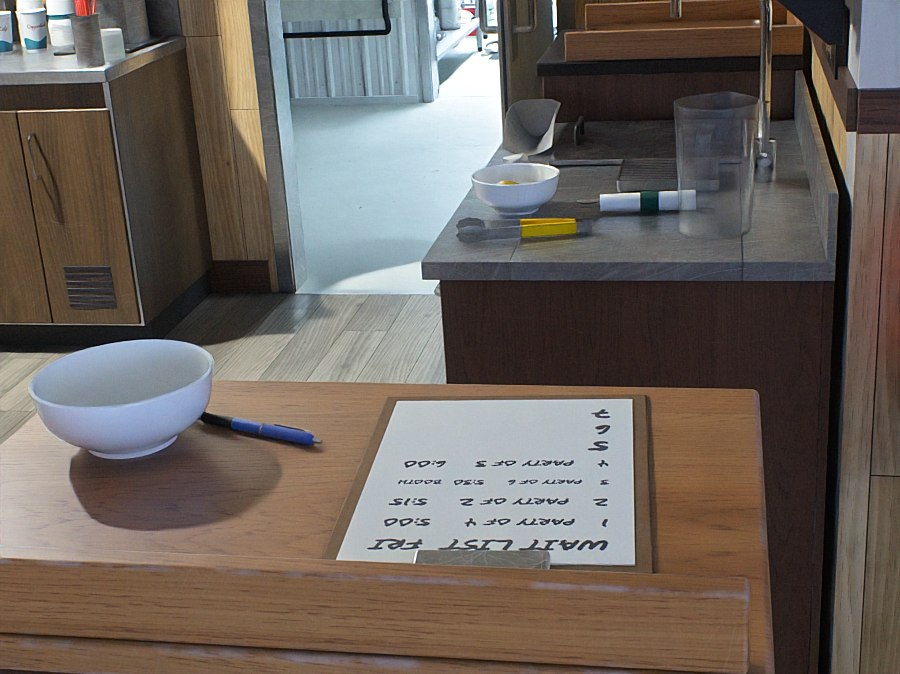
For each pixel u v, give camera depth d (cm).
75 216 414.6
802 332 197.9
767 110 227.8
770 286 196.3
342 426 113.1
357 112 783.9
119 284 420.2
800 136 258.4
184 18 452.1
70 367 115.3
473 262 202.2
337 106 804.9
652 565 88.5
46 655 85.2
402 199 592.6
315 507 99.7
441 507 97.4
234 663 82.7
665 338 202.0
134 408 104.6
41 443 113.4
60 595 83.9
